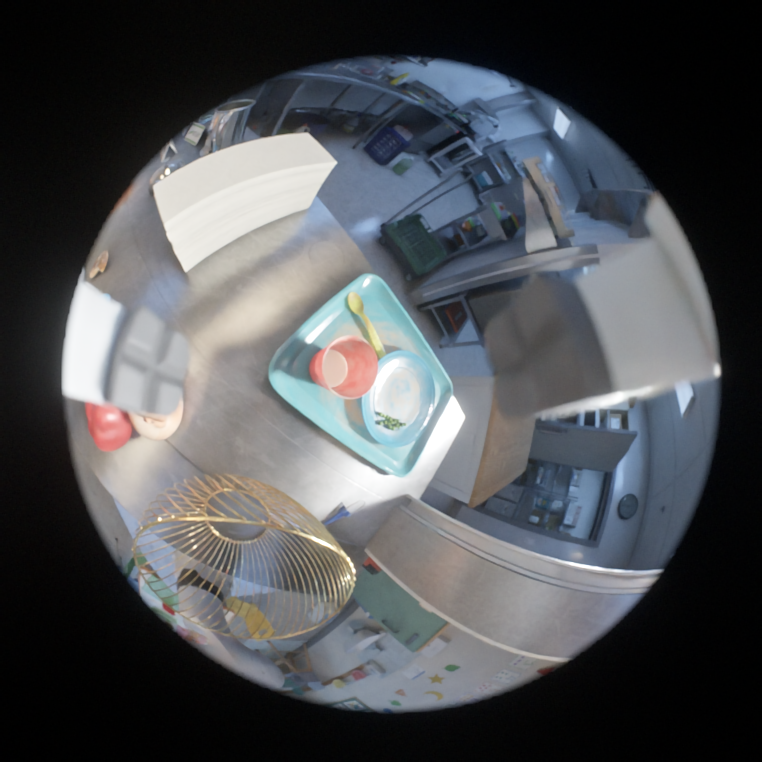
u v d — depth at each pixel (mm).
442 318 1698
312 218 245
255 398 224
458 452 879
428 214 1809
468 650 454
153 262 91
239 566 172
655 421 818
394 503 395
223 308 185
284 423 251
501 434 850
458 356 2174
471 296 1356
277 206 177
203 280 158
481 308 1319
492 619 119
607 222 518
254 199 129
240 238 179
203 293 162
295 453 261
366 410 323
